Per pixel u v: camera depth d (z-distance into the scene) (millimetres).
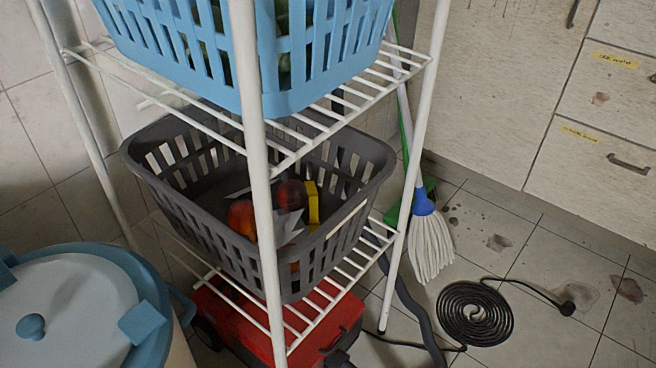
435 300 1328
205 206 981
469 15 1322
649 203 1266
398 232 943
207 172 1114
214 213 966
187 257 1197
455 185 1709
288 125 1300
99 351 551
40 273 636
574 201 1418
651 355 1197
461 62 1420
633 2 1043
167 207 829
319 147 928
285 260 631
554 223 1566
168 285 804
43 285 620
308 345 1012
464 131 1550
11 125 698
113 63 791
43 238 830
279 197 936
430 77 707
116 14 580
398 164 1798
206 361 1179
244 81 382
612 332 1250
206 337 1148
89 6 714
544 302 1325
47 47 657
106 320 583
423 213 1284
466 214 1595
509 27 1266
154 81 613
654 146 1180
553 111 1316
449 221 1568
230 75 602
